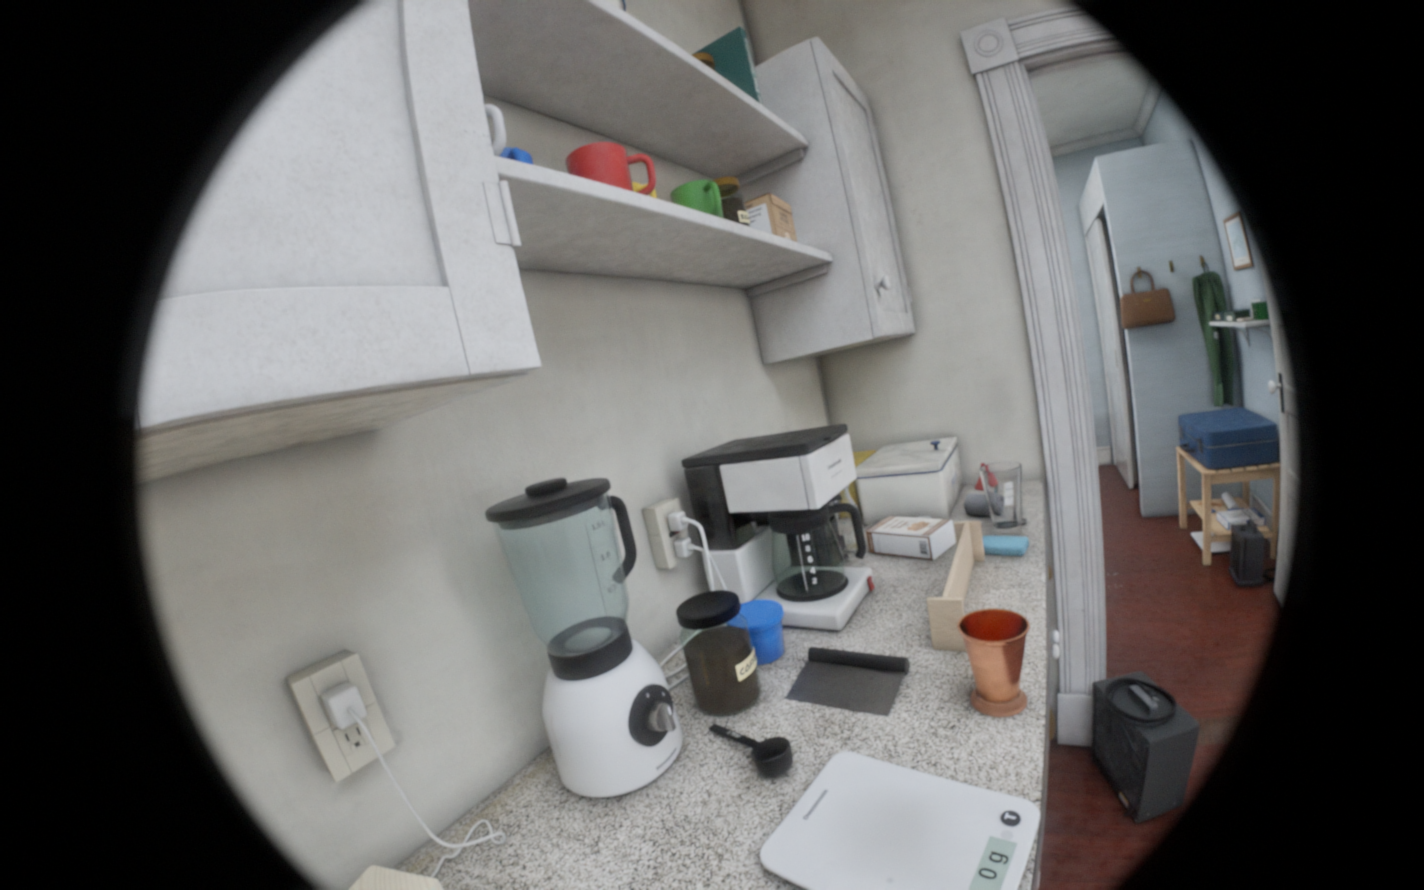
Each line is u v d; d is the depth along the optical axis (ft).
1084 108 10.204
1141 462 9.751
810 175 3.842
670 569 3.167
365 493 1.780
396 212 0.981
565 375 2.627
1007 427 4.735
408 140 1.005
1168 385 9.172
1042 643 2.232
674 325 3.448
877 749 1.860
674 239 2.540
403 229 0.993
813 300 4.079
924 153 4.524
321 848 1.446
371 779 1.653
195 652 1.261
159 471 1.064
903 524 3.755
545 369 2.525
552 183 1.644
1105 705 4.307
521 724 2.205
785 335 4.280
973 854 1.267
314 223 0.845
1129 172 8.613
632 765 1.866
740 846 1.557
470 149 1.106
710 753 2.050
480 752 2.025
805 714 2.171
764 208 3.463
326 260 0.864
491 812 1.905
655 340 3.264
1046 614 2.461
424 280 1.028
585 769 1.850
